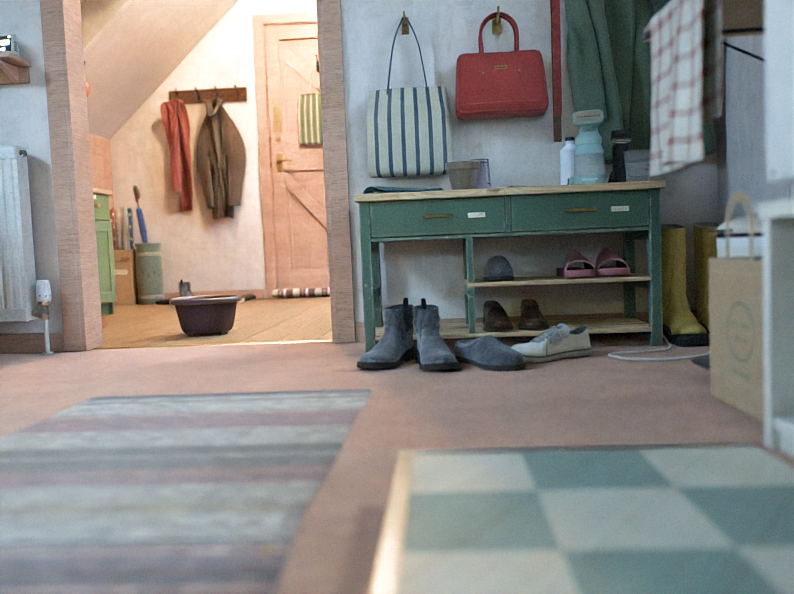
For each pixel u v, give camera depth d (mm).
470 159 2439
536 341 1927
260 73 5227
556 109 2335
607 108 2316
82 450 1176
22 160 2464
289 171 5305
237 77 5257
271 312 3969
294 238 5333
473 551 727
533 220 2099
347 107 2451
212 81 5269
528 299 2400
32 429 1343
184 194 5330
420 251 2469
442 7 2411
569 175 2276
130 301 5206
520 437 1161
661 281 2090
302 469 1022
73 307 2538
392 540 762
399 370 1862
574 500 860
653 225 2080
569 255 2234
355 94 2446
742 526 762
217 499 910
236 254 5343
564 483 923
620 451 1054
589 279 2105
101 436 1266
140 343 2725
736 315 1263
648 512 813
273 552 740
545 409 1352
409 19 2420
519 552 721
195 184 5327
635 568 675
